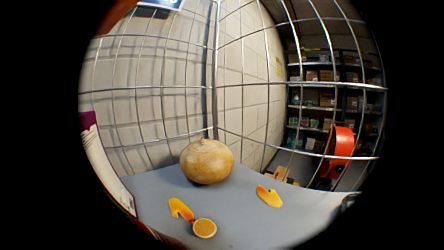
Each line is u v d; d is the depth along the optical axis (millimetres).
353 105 663
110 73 93
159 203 74
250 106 603
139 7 87
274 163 1197
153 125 213
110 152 80
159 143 223
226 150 198
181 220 57
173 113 264
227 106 448
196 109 329
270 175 600
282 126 1483
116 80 113
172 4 150
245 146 597
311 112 1516
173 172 184
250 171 220
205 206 104
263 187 156
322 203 52
